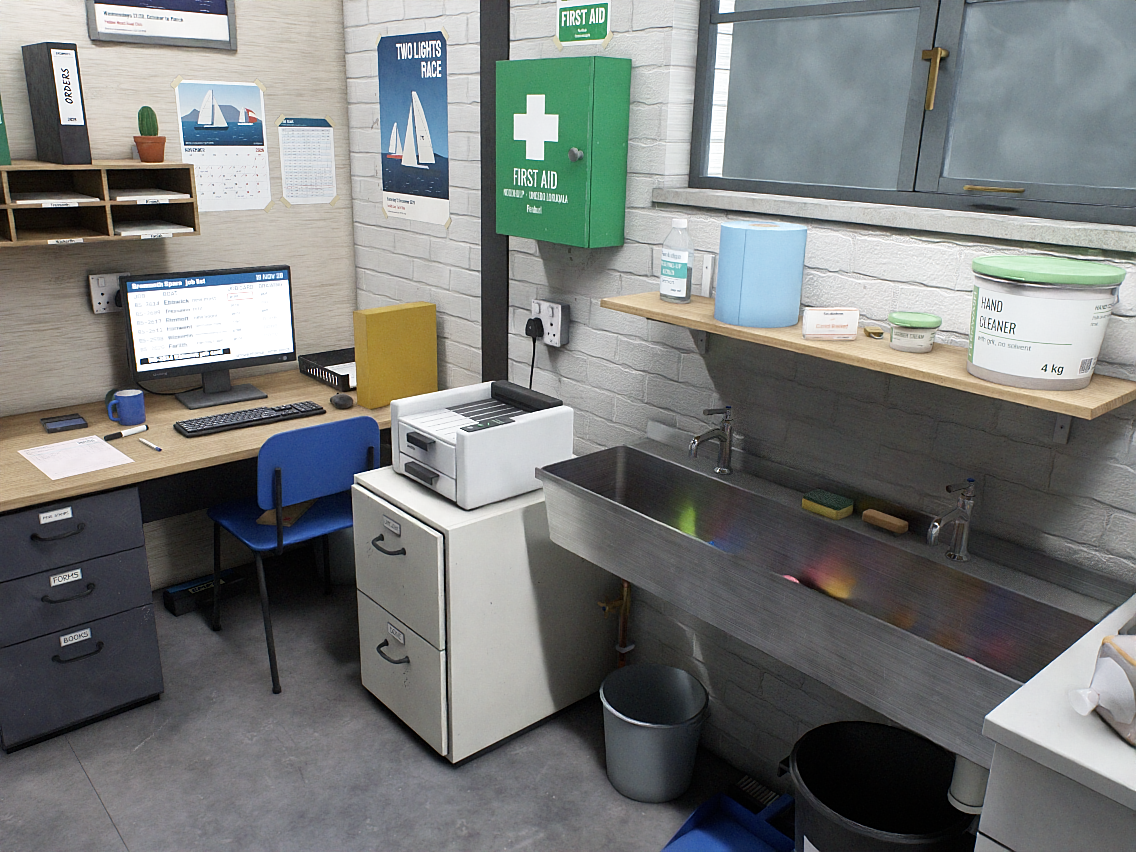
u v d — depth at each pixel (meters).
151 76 2.941
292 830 2.258
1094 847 1.221
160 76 2.958
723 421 2.219
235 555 3.554
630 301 2.171
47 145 2.660
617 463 2.444
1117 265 1.575
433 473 2.409
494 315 2.940
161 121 2.994
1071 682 1.343
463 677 2.403
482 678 2.450
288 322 3.207
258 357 3.177
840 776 2.051
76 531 2.394
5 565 2.340
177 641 3.053
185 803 2.338
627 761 2.348
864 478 2.032
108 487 2.437
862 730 2.028
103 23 2.813
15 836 2.219
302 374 3.453
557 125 2.353
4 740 2.447
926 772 1.971
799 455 2.153
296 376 3.425
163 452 2.627
